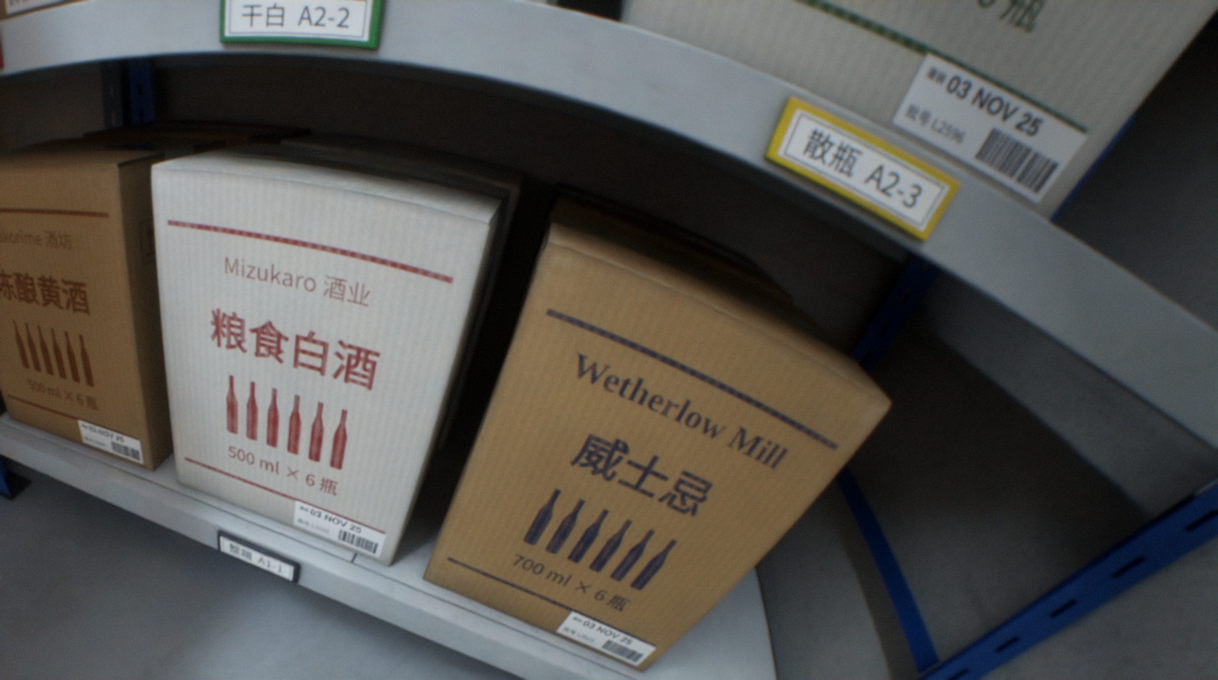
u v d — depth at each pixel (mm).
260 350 428
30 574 680
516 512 422
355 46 209
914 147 113
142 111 671
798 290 474
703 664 478
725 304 249
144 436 580
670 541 363
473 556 480
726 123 157
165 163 347
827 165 139
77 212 402
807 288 465
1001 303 122
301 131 579
